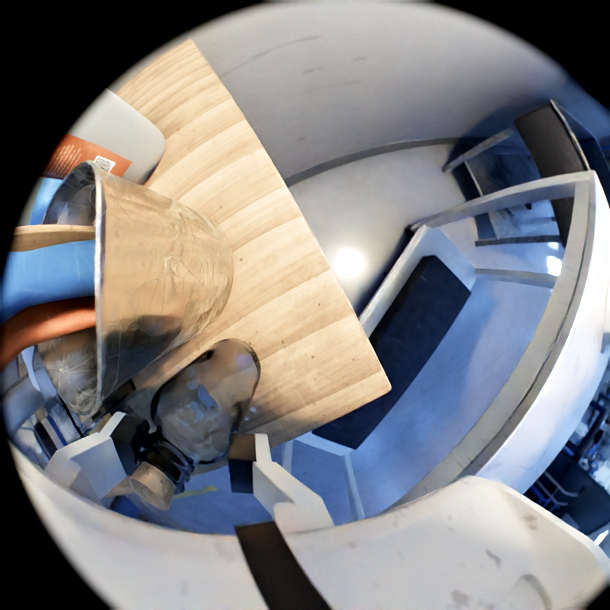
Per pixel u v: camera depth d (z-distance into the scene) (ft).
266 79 0.471
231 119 0.216
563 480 3.266
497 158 2.096
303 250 0.361
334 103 1.021
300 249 0.359
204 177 0.264
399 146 2.386
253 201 0.310
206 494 4.426
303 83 0.641
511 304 3.908
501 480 0.666
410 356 2.648
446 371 4.125
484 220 3.177
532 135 0.782
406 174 2.734
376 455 4.604
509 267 3.598
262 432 0.474
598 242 0.359
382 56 0.411
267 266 0.359
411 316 2.473
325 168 2.463
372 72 0.626
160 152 0.182
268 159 0.283
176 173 0.238
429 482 0.722
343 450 3.437
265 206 0.319
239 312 0.377
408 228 2.918
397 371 2.688
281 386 0.441
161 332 0.168
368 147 2.207
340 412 0.487
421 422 4.481
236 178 0.284
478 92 0.755
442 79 0.660
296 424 0.480
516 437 0.544
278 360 0.422
